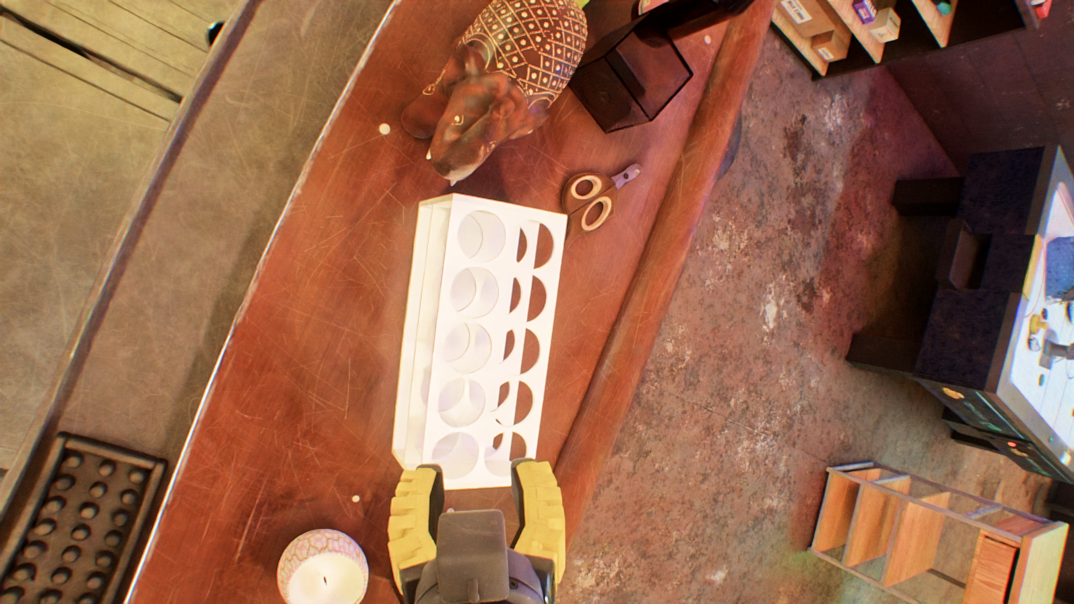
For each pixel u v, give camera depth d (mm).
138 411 407
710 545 2329
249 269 441
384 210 469
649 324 596
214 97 410
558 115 541
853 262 2633
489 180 513
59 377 365
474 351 478
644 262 604
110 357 394
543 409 570
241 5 397
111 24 544
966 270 2228
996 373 1943
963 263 2223
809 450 2618
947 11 1730
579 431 584
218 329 434
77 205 550
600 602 2052
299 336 445
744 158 2161
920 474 3363
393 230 475
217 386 416
